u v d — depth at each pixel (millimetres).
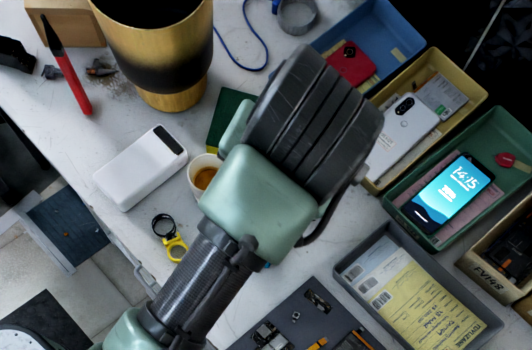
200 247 317
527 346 708
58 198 1677
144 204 753
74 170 764
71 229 1652
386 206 740
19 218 1661
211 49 718
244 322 712
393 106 778
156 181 743
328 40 802
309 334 701
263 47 815
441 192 745
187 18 620
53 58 805
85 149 772
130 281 1618
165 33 624
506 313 718
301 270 731
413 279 724
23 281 1613
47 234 1648
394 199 754
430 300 717
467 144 774
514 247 733
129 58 672
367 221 750
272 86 274
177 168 758
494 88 762
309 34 820
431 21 774
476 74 770
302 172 296
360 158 287
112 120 783
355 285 721
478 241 688
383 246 736
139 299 1604
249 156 293
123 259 1635
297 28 806
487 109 793
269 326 702
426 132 768
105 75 800
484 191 756
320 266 733
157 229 744
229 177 296
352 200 758
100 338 1573
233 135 402
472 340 705
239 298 721
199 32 655
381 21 820
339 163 287
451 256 738
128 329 324
